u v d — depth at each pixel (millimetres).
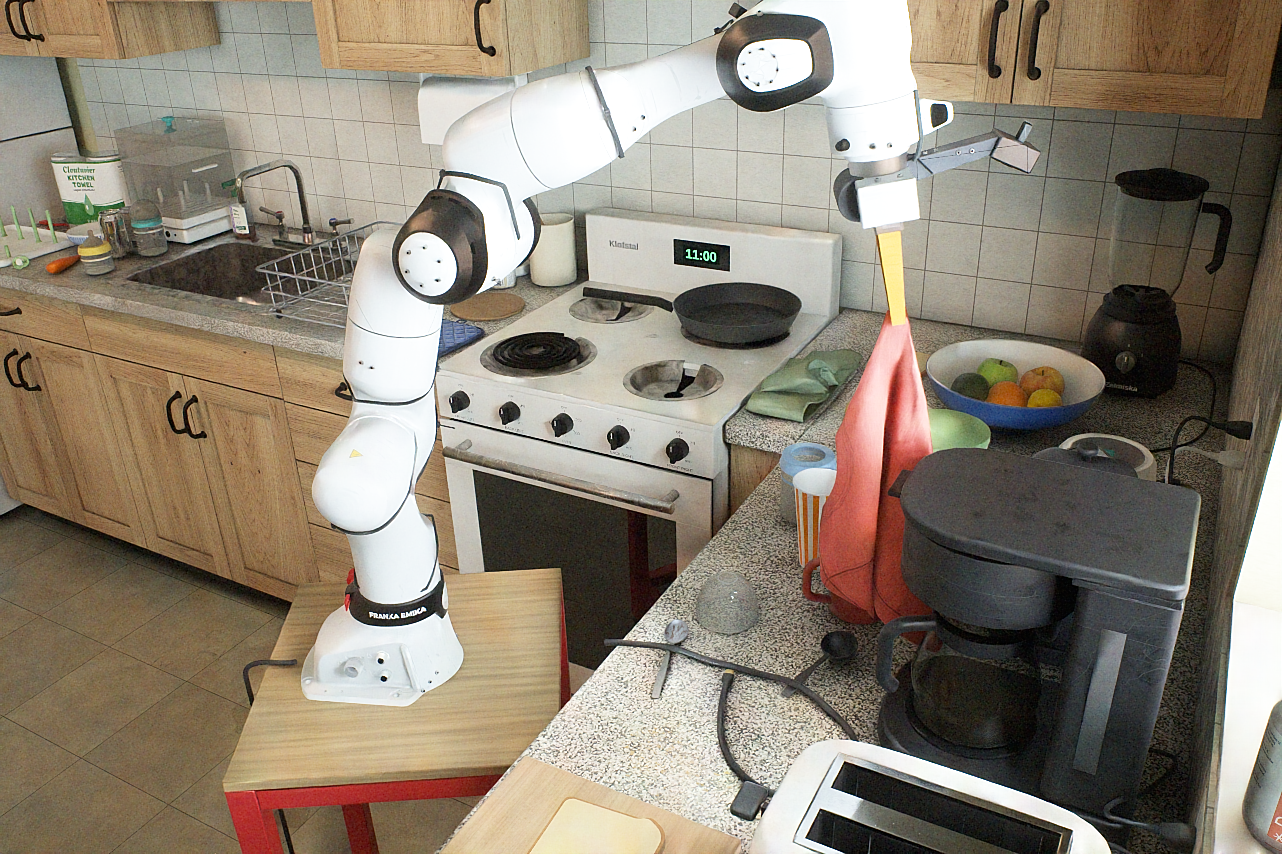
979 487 998
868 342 2138
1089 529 926
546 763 1092
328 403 2356
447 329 2244
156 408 2711
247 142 3007
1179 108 1566
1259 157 1820
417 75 2622
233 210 2946
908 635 1208
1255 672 952
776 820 792
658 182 2418
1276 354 1092
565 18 2257
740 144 2282
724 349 2113
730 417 1868
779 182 2275
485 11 2076
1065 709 941
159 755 2412
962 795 807
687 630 1298
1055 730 958
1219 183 1867
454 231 1081
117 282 2640
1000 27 1640
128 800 2289
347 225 2949
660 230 2377
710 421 1823
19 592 3021
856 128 974
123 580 3063
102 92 3225
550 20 2210
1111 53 1586
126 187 3038
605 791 1054
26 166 3210
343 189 2901
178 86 3051
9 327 2890
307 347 2275
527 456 2041
